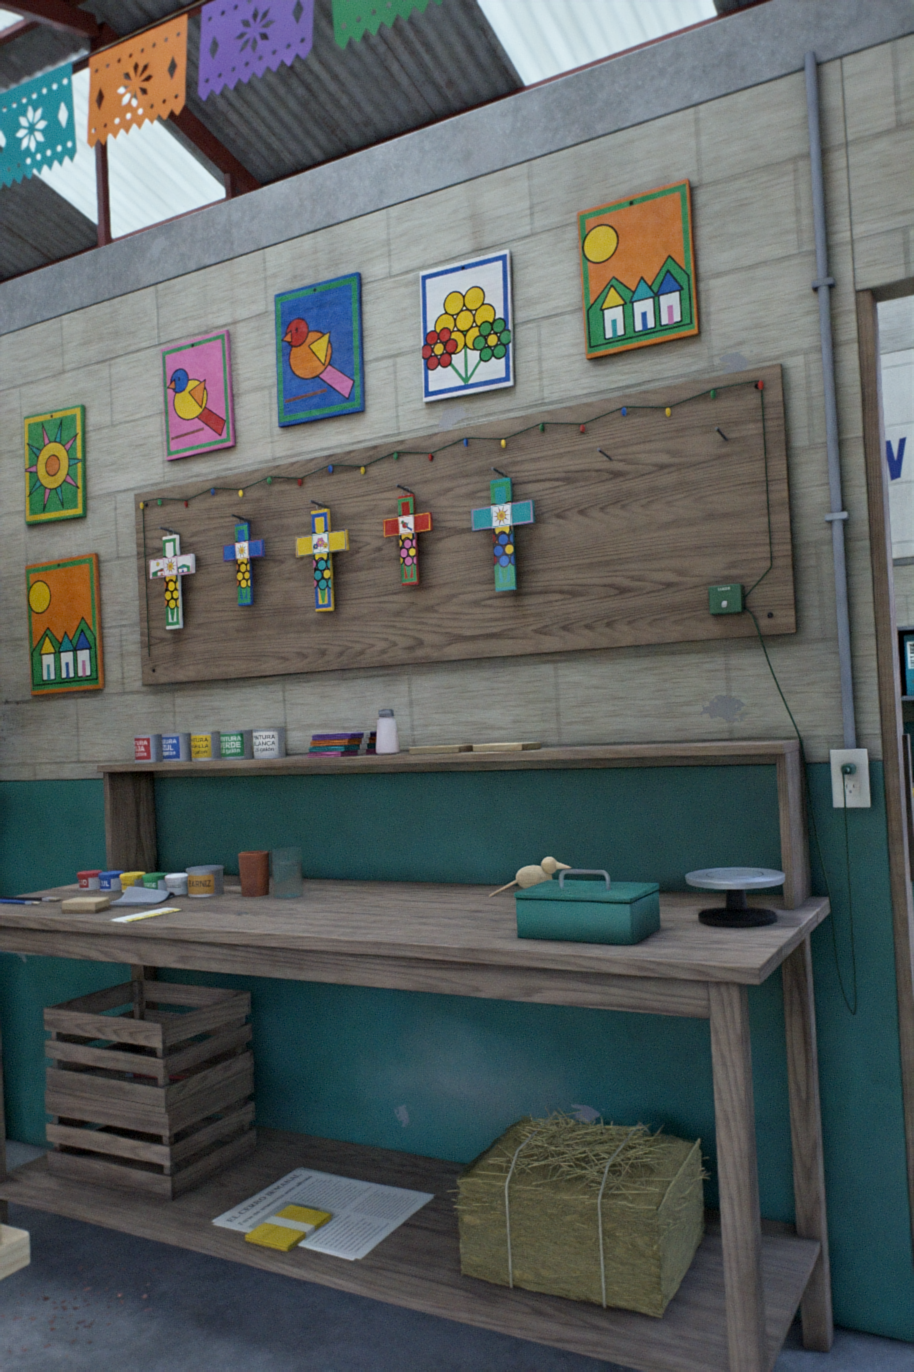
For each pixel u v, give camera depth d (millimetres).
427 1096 2616
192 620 2958
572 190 2421
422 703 2620
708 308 2269
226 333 2904
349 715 2726
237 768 2909
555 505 2420
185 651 2971
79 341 3206
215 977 2950
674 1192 1921
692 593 2265
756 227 2219
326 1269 2045
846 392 2132
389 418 2664
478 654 2518
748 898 2157
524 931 1871
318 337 2751
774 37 2199
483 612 2511
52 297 3263
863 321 2121
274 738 2684
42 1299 2401
